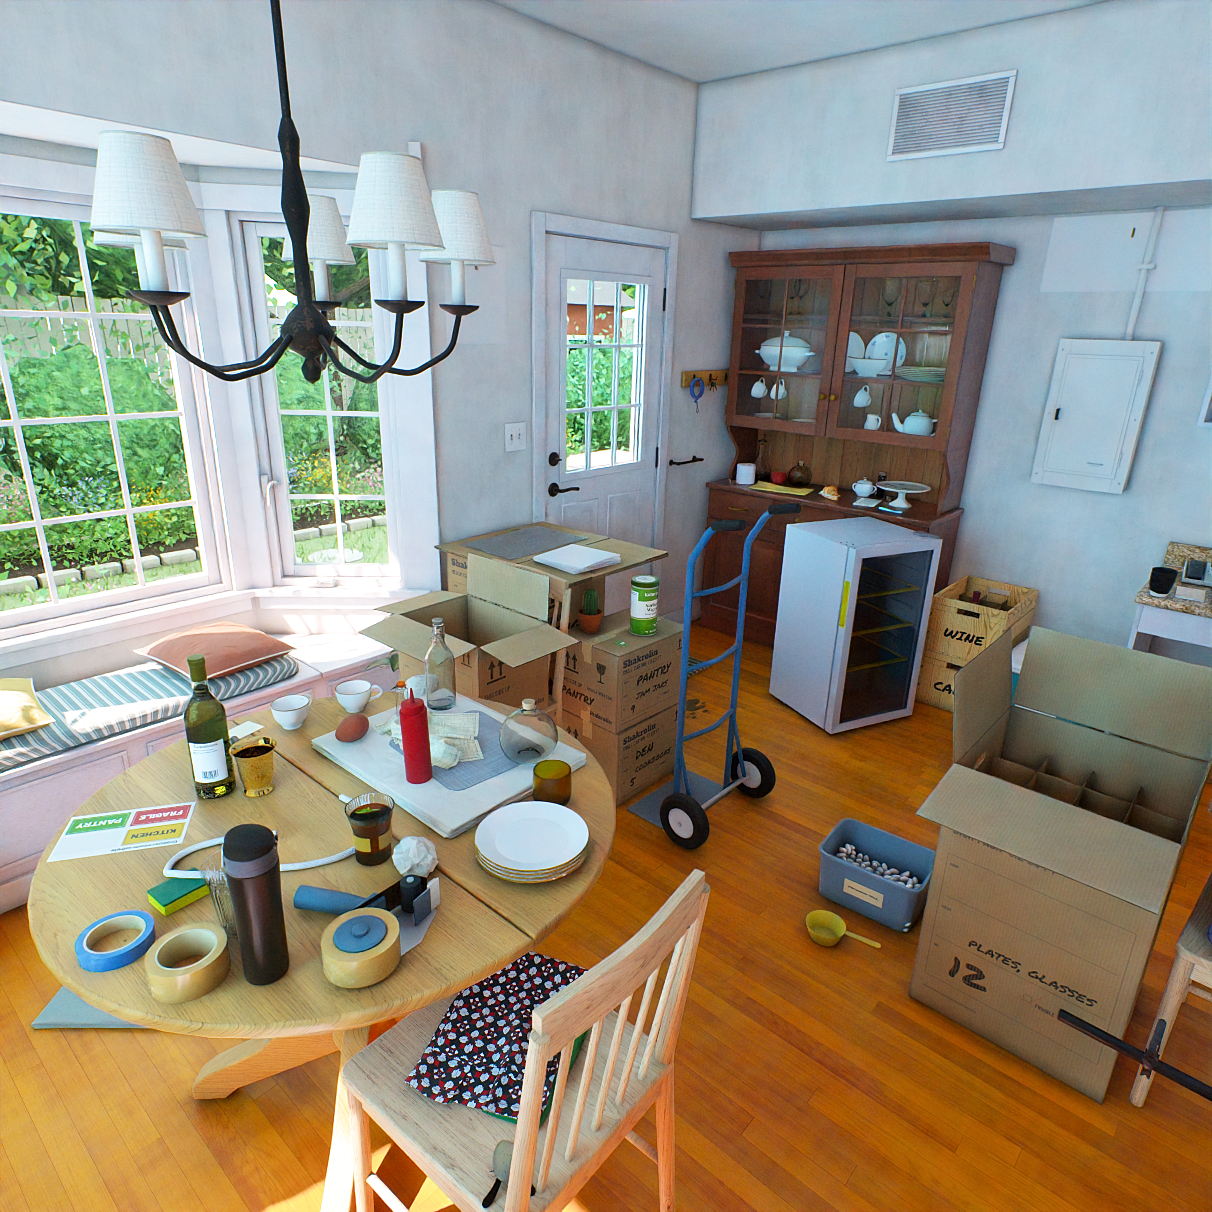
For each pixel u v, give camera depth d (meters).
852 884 2.442
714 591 2.602
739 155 3.686
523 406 3.412
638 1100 1.361
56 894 1.355
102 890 1.367
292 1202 1.628
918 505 4.050
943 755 3.394
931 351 3.938
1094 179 2.837
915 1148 1.770
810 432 4.110
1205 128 2.617
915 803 3.045
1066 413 3.543
